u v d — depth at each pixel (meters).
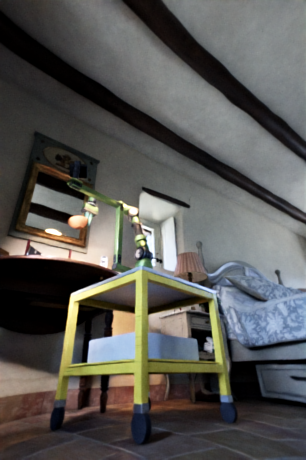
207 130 3.134
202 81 2.620
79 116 2.939
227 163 3.628
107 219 2.626
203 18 2.200
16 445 1.009
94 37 2.288
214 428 1.032
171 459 0.682
